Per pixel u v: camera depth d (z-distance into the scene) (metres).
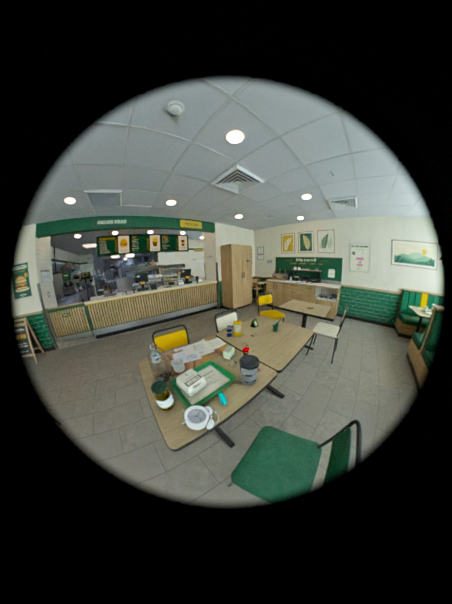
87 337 2.291
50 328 1.510
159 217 2.854
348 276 2.856
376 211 1.755
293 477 0.288
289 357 0.928
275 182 1.669
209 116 0.596
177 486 0.386
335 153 0.813
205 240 4.443
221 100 0.447
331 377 1.348
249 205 2.638
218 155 1.119
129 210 2.160
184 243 5.211
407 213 1.253
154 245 4.466
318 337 2.356
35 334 1.226
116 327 2.582
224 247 3.987
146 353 2.072
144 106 0.375
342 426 0.701
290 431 0.824
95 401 0.938
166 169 1.249
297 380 1.442
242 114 0.582
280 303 4.044
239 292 4.208
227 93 0.386
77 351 1.727
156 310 3.195
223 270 4.200
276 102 0.430
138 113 0.418
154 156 0.973
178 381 0.667
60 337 1.677
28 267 1.078
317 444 0.429
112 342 2.271
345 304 3.001
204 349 1.098
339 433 0.338
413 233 1.343
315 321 3.074
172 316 3.512
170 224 3.067
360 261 2.542
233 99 0.439
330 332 1.685
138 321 2.929
